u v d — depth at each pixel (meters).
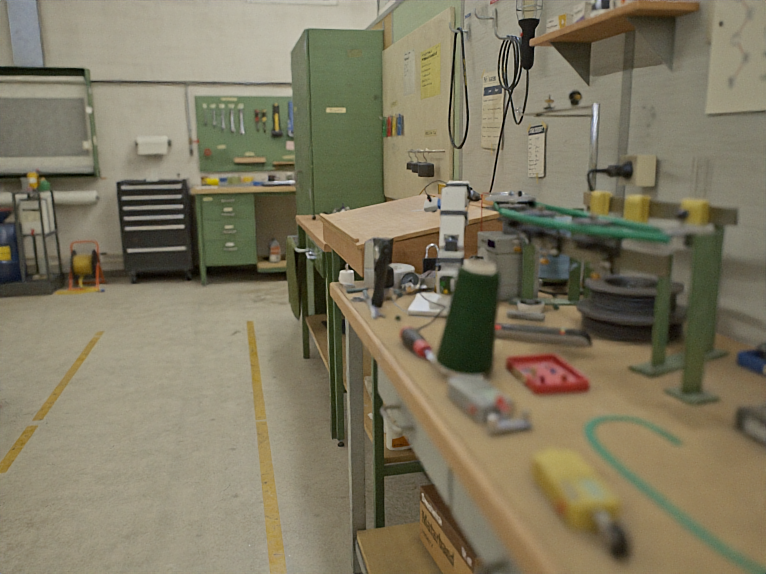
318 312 3.946
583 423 0.841
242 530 2.146
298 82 4.073
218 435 2.865
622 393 0.941
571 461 0.681
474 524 0.827
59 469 2.575
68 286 6.107
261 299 5.475
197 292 5.777
